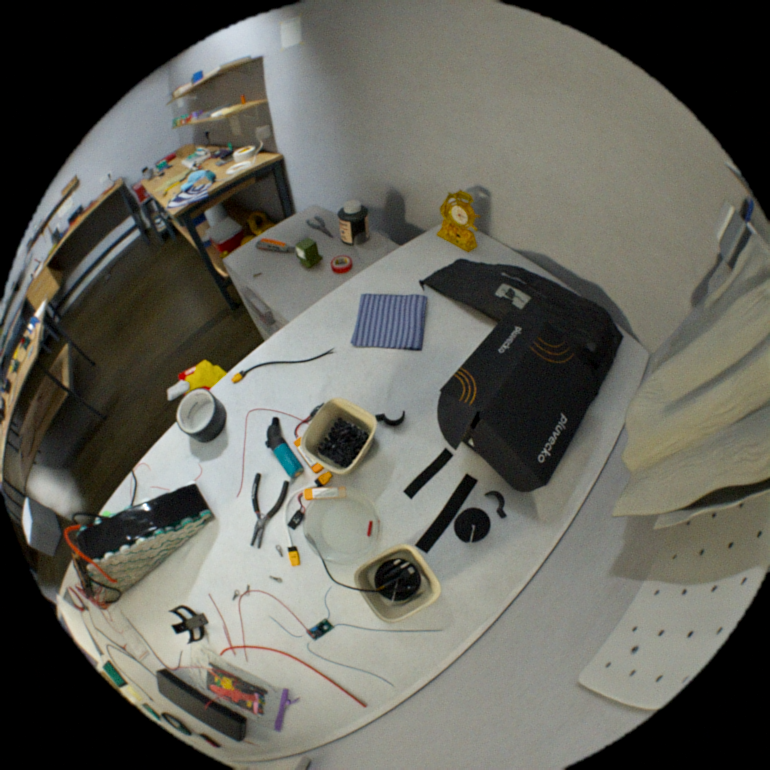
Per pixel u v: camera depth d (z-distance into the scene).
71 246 1.474
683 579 0.131
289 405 0.575
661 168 0.311
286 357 0.621
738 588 0.056
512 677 0.237
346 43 0.449
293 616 0.408
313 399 0.581
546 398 0.466
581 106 0.333
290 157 1.123
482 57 0.353
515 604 0.412
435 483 0.515
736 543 0.092
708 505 0.115
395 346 0.628
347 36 0.416
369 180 0.959
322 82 0.652
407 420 0.564
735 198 0.174
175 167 1.324
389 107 0.642
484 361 0.485
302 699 0.329
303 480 0.514
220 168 1.129
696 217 0.320
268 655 0.368
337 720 0.310
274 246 0.844
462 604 0.424
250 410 0.569
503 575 0.444
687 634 0.078
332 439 0.515
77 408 1.342
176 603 0.389
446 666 0.372
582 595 0.279
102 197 1.284
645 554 0.229
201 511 0.437
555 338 0.501
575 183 0.508
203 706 0.250
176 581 0.411
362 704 0.330
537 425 0.451
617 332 0.639
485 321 0.666
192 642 0.335
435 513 0.493
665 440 0.186
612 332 0.597
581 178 0.487
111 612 0.333
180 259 1.918
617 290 0.624
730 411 0.119
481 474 0.522
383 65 0.502
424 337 0.644
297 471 0.496
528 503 0.497
